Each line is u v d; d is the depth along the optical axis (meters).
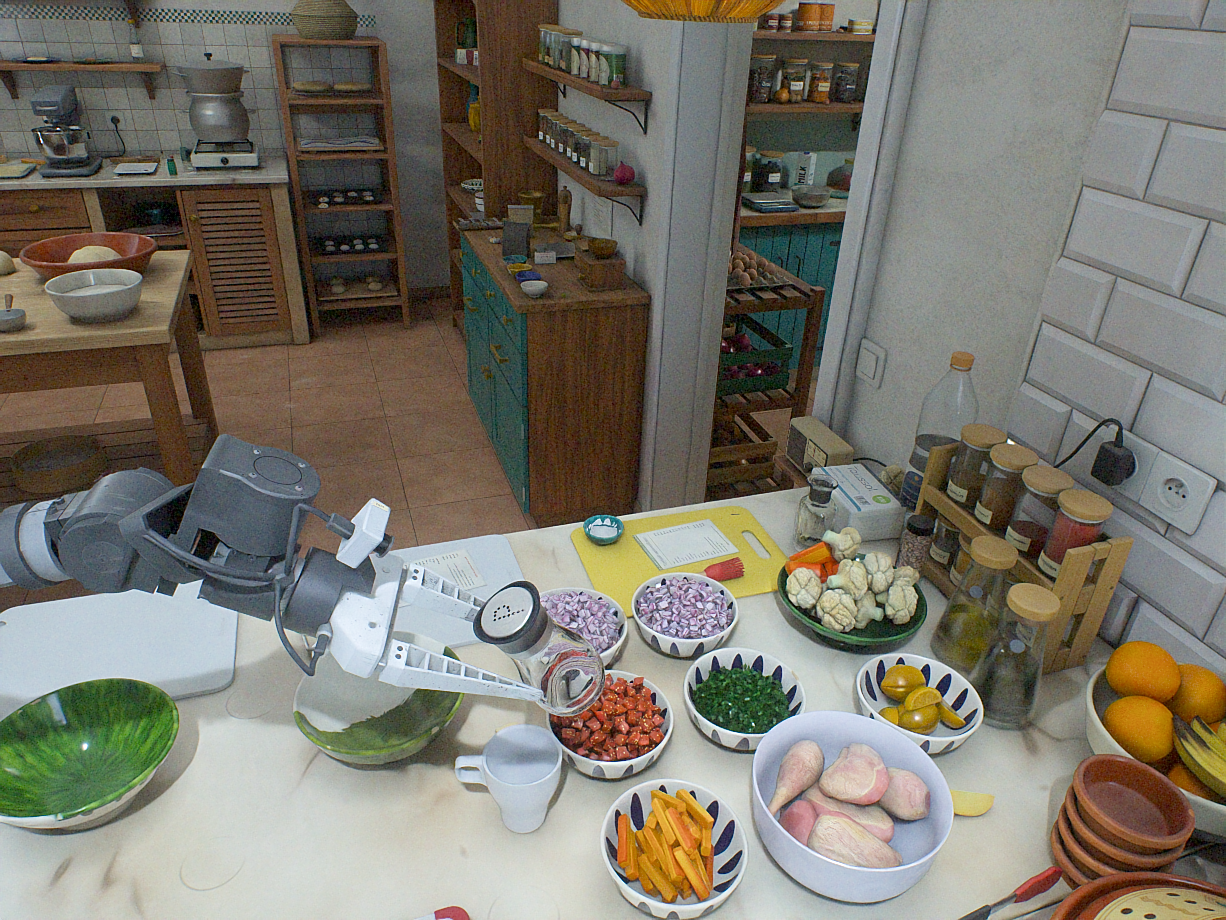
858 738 0.980
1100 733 0.972
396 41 4.603
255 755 1.018
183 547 0.575
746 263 3.070
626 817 0.892
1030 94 1.306
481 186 4.355
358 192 4.783
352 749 0.995
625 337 2.856
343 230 4.973
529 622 0.628
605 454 3.056
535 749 0.955
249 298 4.422
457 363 4.475
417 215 5.073
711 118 2.458
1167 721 0.957
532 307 2.683
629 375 2.932
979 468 1.363
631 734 0.967
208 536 0.626
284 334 4.585
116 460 3.077
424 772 1.007
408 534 3.098
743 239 3.924
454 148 4.460
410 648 0.628
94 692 0.996
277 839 0.922
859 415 1.843
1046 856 0.942
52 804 0.923
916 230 1.592
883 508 1.436
